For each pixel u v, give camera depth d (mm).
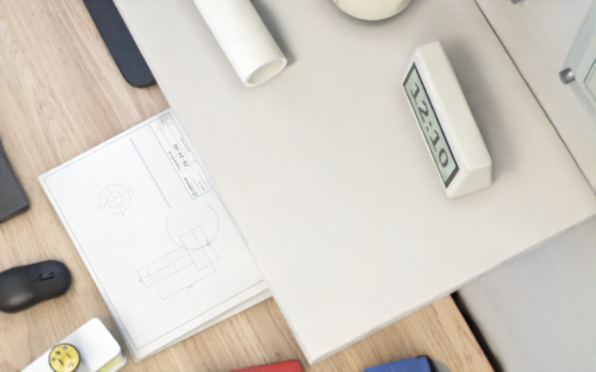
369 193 1304
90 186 2012
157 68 1342
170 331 1949
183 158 2024
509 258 1286
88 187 2011
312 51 1347
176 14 1358
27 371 1859
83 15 2101
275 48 1307
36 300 1948
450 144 1253
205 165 1313
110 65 2077
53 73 2073
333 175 1309
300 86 1336
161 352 1948
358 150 1316
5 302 1935
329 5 1361
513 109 1328
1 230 2001
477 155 1239
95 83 2069
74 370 1806
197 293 1965
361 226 1294
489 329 1946
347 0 1310
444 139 1259
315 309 1271
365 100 1331
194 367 1942
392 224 1295
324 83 1337
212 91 1334
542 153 1315
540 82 1305
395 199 1302
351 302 1273
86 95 2063
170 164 2022
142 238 1989
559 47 1221
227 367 1942
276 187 1306
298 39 1350
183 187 2011
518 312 1761
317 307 1271
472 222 1295
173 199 2006
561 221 1295
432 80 1260
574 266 1467
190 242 1987
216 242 1987
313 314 1270
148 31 1353
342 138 1320
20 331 1958
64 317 1963
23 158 2034
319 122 1325
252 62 1297
